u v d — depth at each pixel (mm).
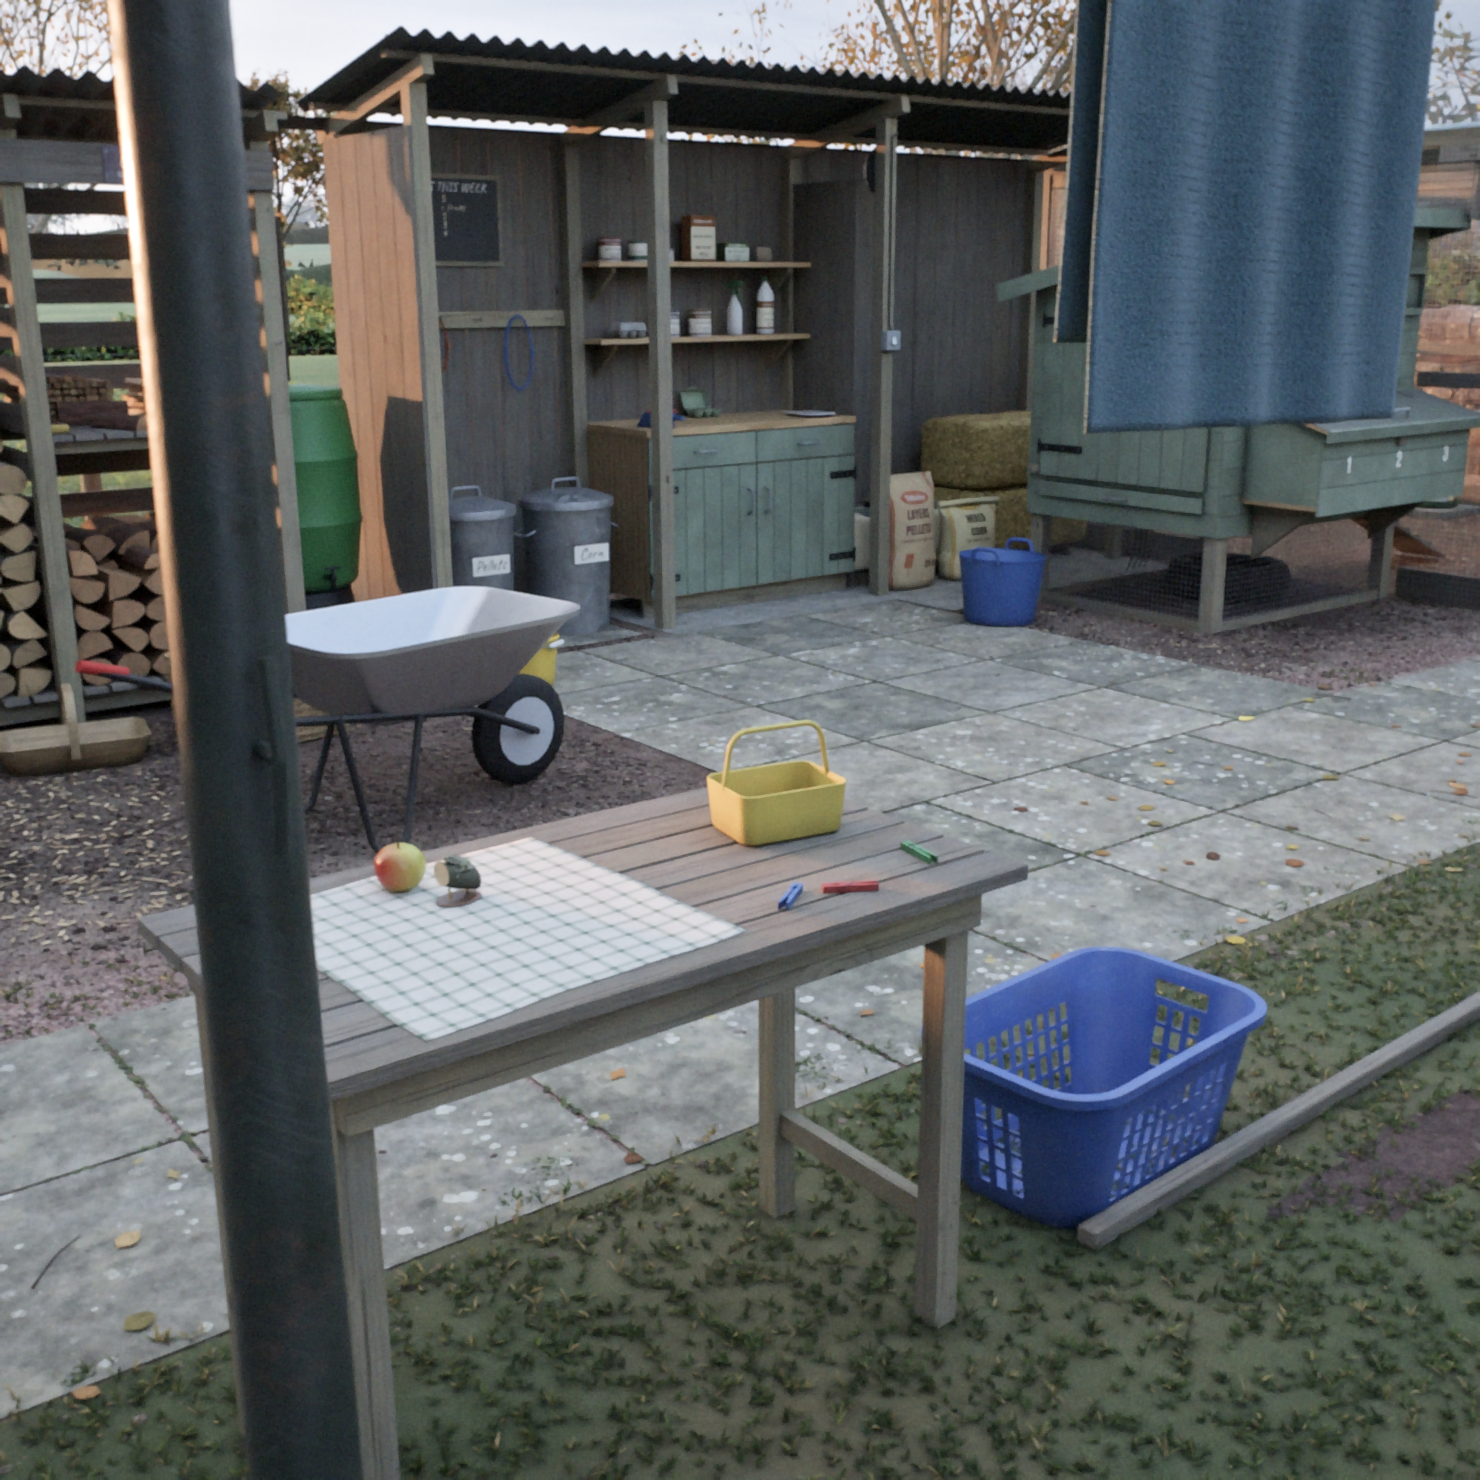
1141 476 7138
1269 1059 3174
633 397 7725
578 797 4842
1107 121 1332
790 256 8028
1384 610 7529
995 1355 2301
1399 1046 3149
